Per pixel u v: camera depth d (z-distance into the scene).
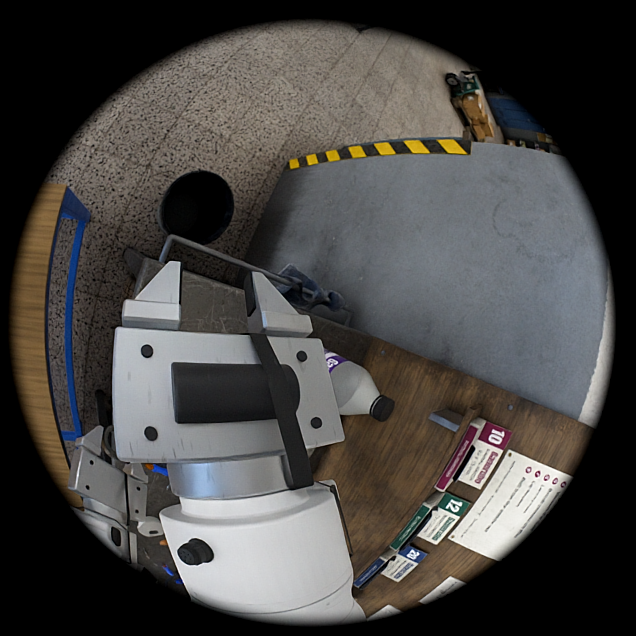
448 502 0.478
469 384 0.547
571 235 0.414
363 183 0.942
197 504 0.087
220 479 0.088
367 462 0.671
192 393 0.101
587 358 0.358
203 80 0.861
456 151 0.684
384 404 0.387
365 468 0.670
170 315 0.126
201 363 0.115
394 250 0.799
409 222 0.779
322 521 0.089
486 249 0.599
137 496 0.253
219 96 0.963
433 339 0.665
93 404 1.000
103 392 1.025
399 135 1.901
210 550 0.066
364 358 0.762
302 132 1.350
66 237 0.747
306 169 1.215
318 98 1.317
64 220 0.714
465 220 0.651
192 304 0.408
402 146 0.842
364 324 0.820
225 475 0.089
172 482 0.094
